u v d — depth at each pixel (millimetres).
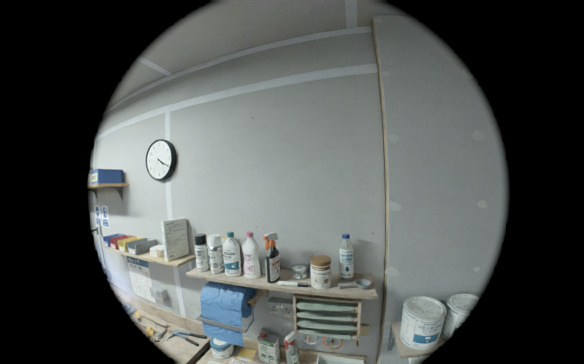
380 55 733
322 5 689
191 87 1072
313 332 777
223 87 1014
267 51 941
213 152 1044
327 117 879
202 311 878
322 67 874
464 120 663
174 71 1084
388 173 751
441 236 706
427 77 690
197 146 1071
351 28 827
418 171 721
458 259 689
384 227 836
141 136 1200
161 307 1229
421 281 730
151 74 1059
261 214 984
